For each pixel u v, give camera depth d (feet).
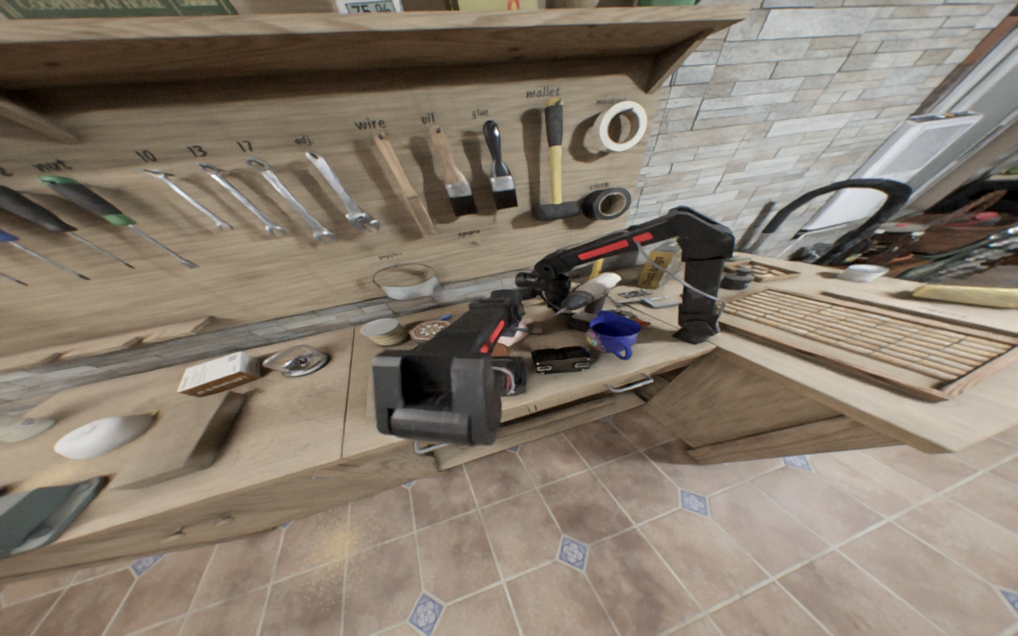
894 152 2.985
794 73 1.977
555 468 3.203
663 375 3.076
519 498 2.957
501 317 1.055
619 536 2.557
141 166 1.305
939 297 1.950
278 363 2.285
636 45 1.390
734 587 2.176
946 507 2.463
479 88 1.440
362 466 1.838
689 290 1.484
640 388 3.760
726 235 1.112
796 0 1.614
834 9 1.714
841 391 1.394
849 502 2.580
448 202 1.909
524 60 1.391
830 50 1.923
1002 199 4.250
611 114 1.630
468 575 2.436
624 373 1.697
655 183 2.442
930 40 2.081
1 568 1.389
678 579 2.256
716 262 1.278
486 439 0.570
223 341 2.469
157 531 1.676
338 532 2.868
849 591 2.086
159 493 1.336
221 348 2.530
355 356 2.240
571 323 2.129
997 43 2.728
